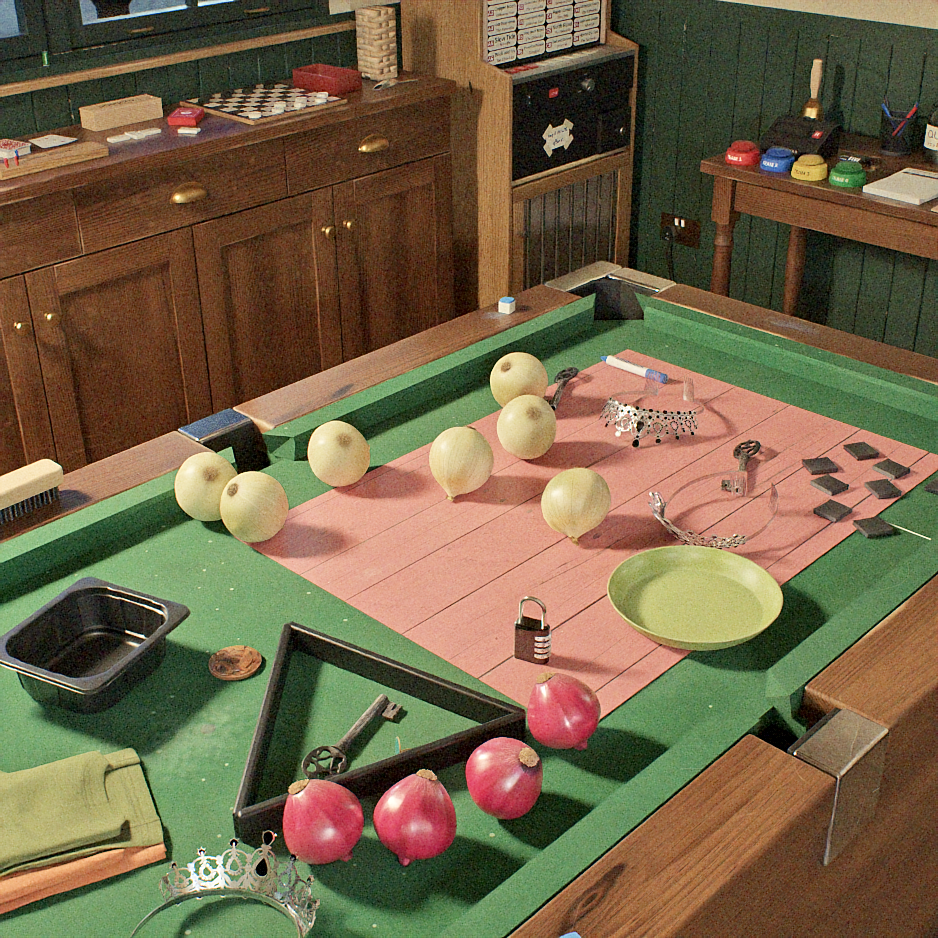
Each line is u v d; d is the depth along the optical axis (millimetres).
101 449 3194
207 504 1762
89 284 3014
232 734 1425
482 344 2236
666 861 1203
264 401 2051
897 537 1760
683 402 2120
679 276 4268
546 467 1936
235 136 3145
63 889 1229
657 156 4162
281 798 1289
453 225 3995
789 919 1354
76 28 3267
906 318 3760
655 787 1289
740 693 1477
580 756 1388
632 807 1265
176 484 1775
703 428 2040
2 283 2858
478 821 1306
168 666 1531
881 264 3755
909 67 3498
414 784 1243
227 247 3270
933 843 1645
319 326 3572
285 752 1399
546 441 1920
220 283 3280
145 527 1803
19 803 1306
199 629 1594
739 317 2327
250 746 1358
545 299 2412
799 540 1753
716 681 1496
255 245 3331
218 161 3158
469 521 1804
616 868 1196
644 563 1675
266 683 1501
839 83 3651
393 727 1432
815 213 3311
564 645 1555
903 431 2028
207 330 3298
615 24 4098
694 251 4192
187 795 1343
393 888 1232
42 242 2895
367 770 1323
